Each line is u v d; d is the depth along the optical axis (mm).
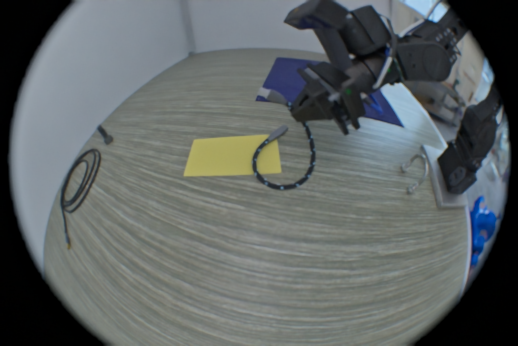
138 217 196
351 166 240
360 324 80
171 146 289
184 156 271
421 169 220
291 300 127
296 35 658
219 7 564
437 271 82
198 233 186
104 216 190
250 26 660
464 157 118
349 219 186
